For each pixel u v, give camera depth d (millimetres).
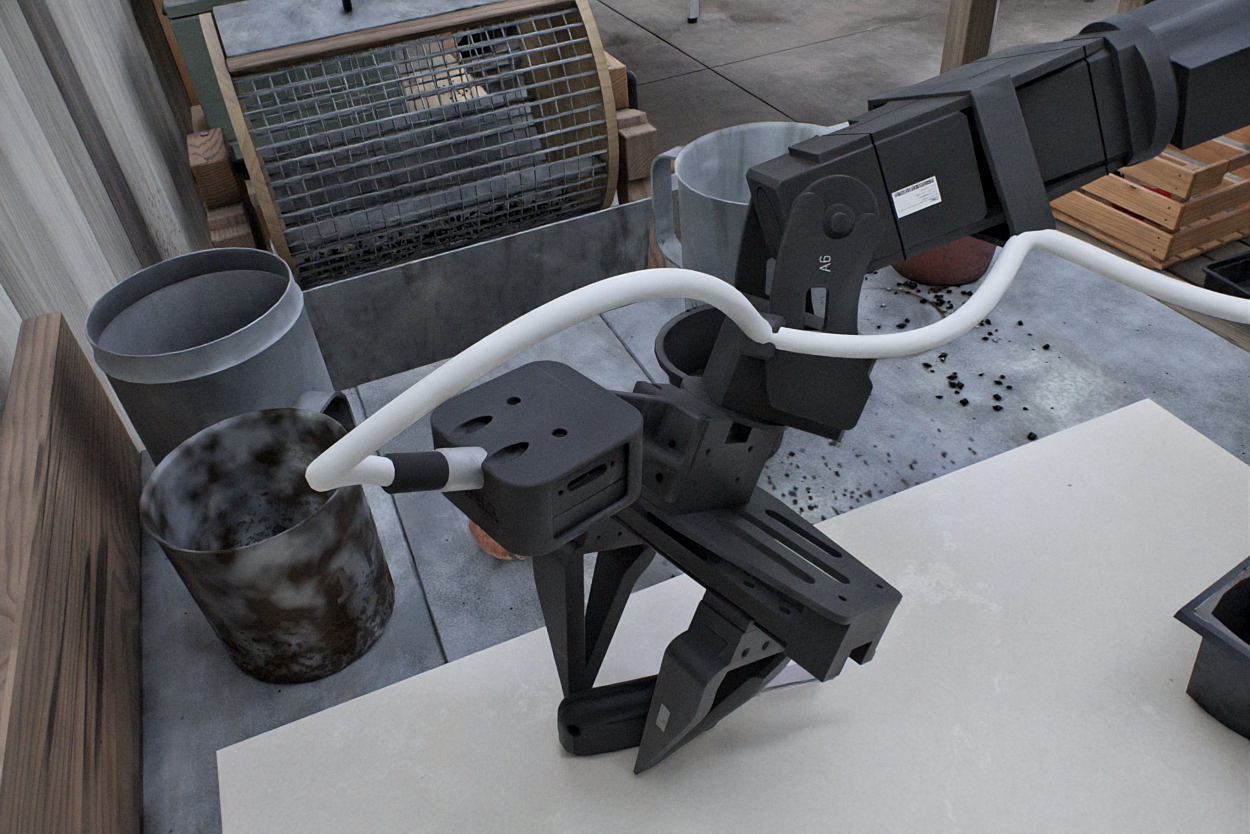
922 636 391
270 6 930
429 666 405
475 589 437
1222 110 269
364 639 408
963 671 377
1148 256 1737
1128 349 531
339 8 925
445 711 385
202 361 416
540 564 348
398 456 216
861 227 268
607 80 971
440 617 426
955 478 462
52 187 710
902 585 413
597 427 243
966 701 366
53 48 882
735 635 293
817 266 271
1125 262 265
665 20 3896
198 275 492
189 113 2178
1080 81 270
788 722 366
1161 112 266
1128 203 1721
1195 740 345
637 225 1022
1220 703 342
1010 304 577
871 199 268
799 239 268
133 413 441
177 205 1413
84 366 490
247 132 878
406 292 963
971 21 1776
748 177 304
